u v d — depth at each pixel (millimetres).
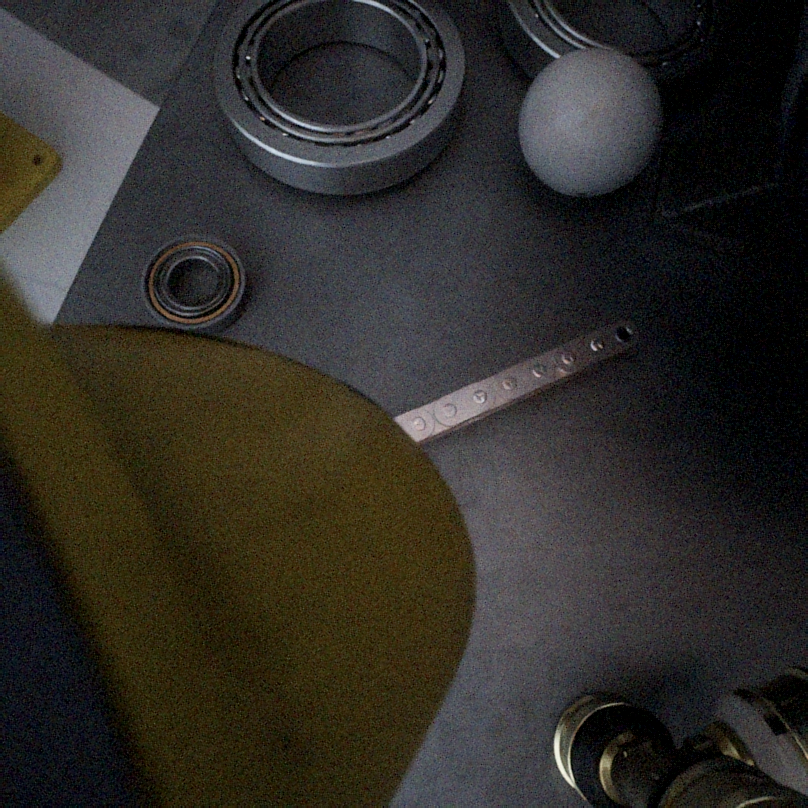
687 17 207
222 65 191
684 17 211
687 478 182
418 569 50
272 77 211
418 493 57
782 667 169
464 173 207
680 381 190
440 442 183
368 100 213
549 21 201
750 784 91
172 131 207
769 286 200
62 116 266
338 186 193
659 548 177
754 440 186
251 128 185
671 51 200
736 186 179
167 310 185
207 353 57
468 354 190
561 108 172
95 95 270
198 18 1305
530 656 168
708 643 170
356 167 184
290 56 214
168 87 1253
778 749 116
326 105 212
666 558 176
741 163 181
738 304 198
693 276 200
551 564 175
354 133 188
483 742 162
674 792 101
